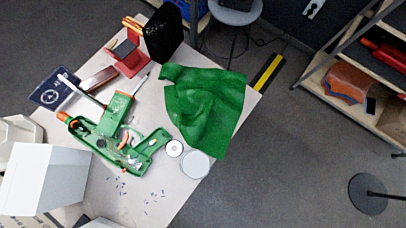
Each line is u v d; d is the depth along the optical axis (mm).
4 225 449
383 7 807
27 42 1544
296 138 1389
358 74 1284
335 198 1285
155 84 696
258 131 1396
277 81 1506
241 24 1057
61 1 1661
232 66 1531
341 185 1308
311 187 1300
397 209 1275
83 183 582
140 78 701
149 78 702
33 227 502
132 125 654
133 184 604
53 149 448
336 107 1338
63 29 1585
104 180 605
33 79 1460
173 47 699
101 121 617
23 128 601
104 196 592
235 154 1348
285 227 1231
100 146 620
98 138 635
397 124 1148
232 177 1306
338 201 1280
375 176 1322
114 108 630
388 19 783
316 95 1365
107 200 589
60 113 623
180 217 1232
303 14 1334
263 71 1509
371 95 1342
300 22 1396
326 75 1335
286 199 1276
